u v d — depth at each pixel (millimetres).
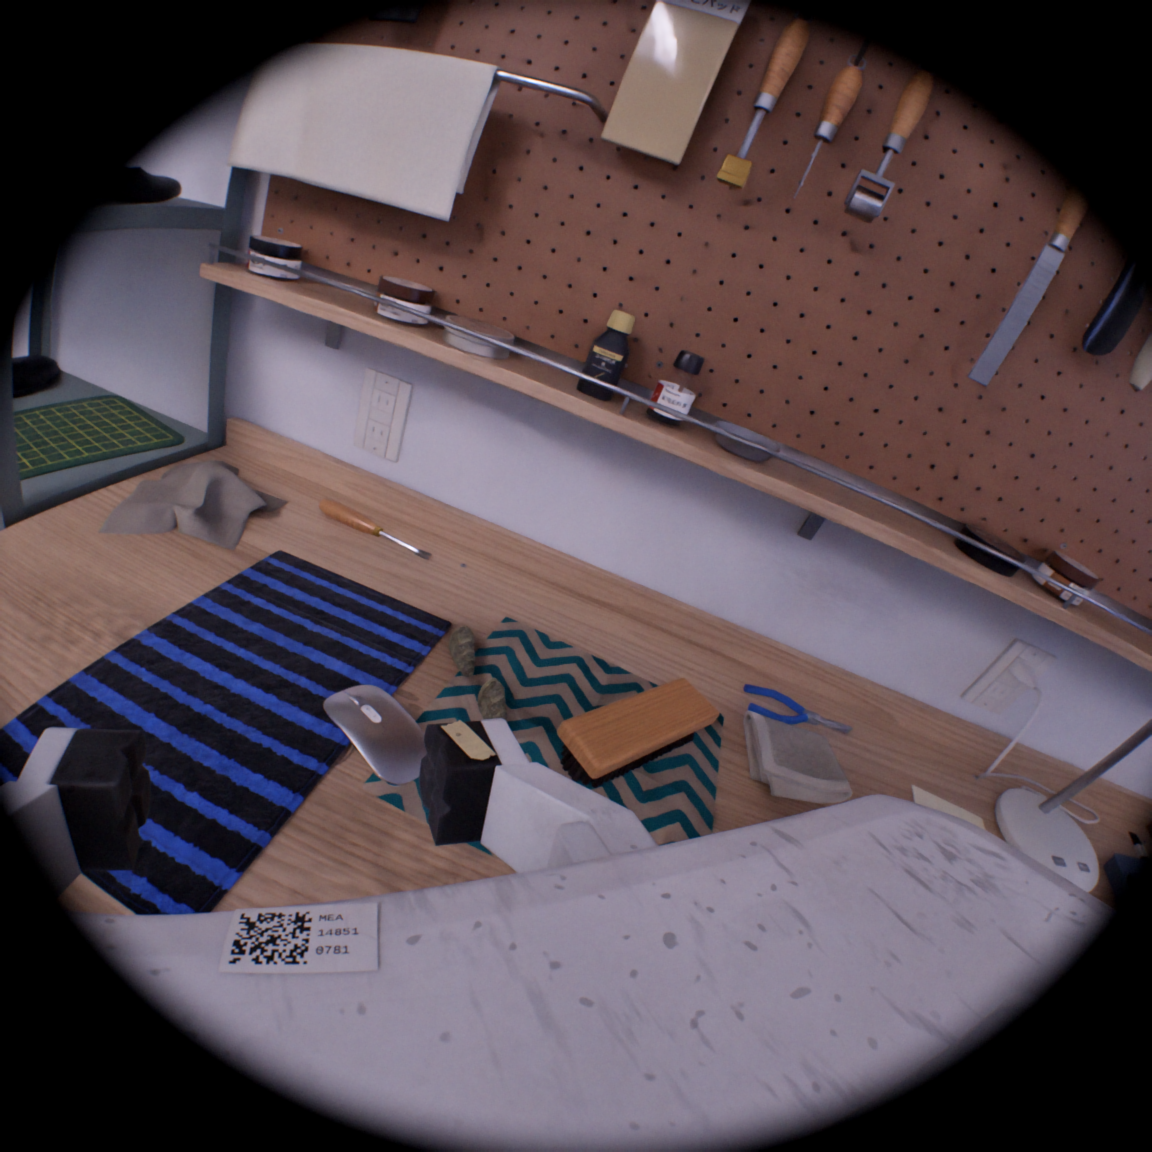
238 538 631
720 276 564
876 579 709
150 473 676
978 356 540
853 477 654
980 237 486
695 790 546
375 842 397
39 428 662
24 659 398
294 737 441
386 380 721
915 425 589
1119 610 645
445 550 763
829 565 714
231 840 354
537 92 511
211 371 731
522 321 633
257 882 342
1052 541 609
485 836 95
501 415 718
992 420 566
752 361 598
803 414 613
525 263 600
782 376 599
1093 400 527
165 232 688
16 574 462
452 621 642
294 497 747
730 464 564
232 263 622
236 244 659
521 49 491
